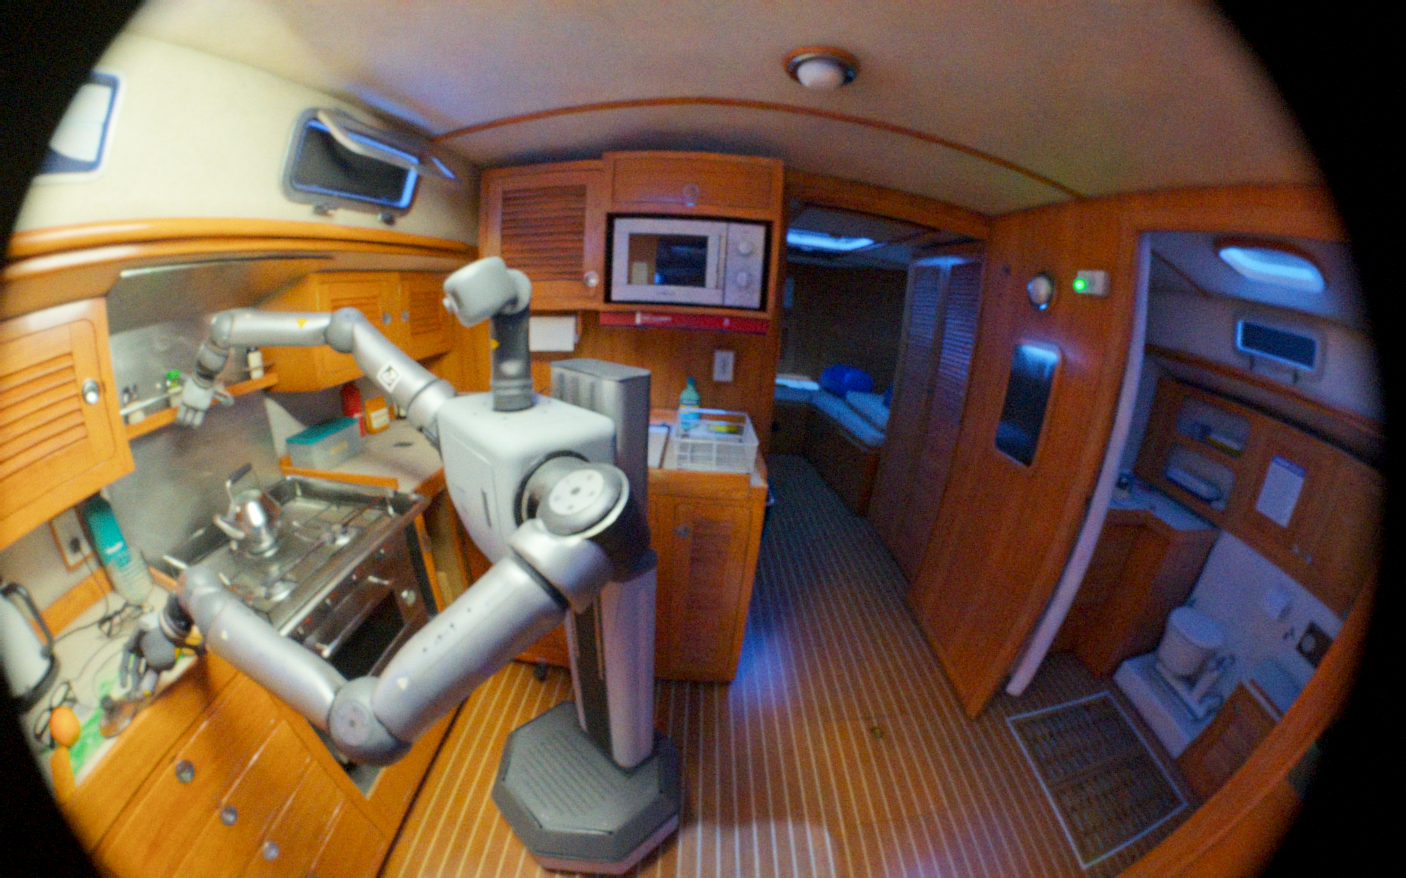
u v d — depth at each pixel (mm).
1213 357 1004
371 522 944
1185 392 1311
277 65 348
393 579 960
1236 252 572
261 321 582
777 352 1676
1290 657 508
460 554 1373
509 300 514
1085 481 981
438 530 1342
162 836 189
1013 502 1349
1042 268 1134
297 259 706
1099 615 1478
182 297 517
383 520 1029
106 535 400
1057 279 1061
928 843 922
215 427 796
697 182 1129
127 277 299
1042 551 1161
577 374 693
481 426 549
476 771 1147
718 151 1283
